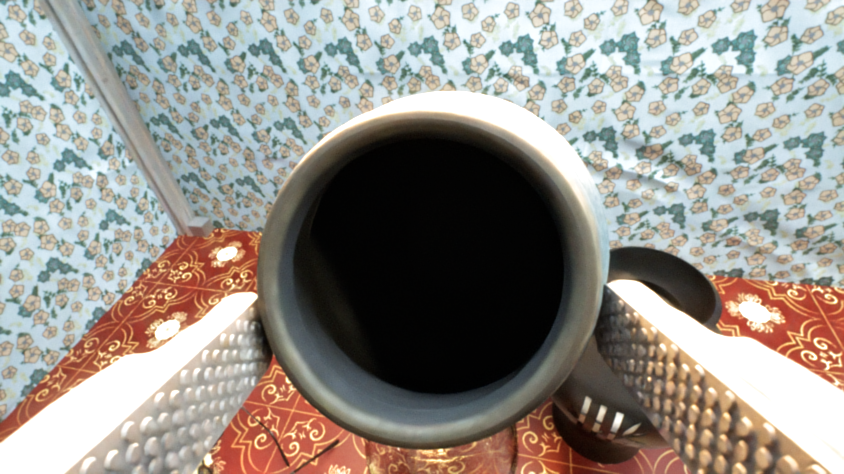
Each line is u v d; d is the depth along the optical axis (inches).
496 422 4.26
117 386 3.13
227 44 21.69
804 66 16.87
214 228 31.59
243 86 23.10
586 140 20.83
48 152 22.26
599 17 17.29
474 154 9.90
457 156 10.09
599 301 4.34
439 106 4.36
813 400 2.63
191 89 23.98
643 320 4.01
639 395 4.10
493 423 4.26
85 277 24.74
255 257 28.82
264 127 24.60
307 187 4.50
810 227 21.26
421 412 4.75
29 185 21.53
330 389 4.63
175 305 26.14
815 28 16.00
